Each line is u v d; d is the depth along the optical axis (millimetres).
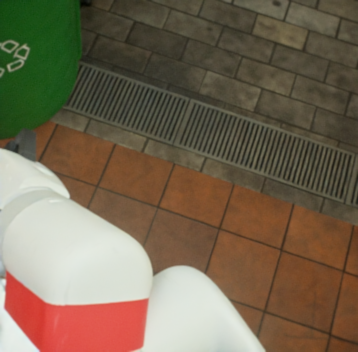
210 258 1787
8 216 433
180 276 427
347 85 2086
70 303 348
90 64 2021
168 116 1977
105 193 1836
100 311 358
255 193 1884
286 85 2060
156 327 398
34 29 1455
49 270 353
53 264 353
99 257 353
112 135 1919
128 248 365
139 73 2026
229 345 417
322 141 1985
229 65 2071
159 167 1889
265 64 2091
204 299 414
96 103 1959
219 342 420
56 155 1871
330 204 1895
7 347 843
